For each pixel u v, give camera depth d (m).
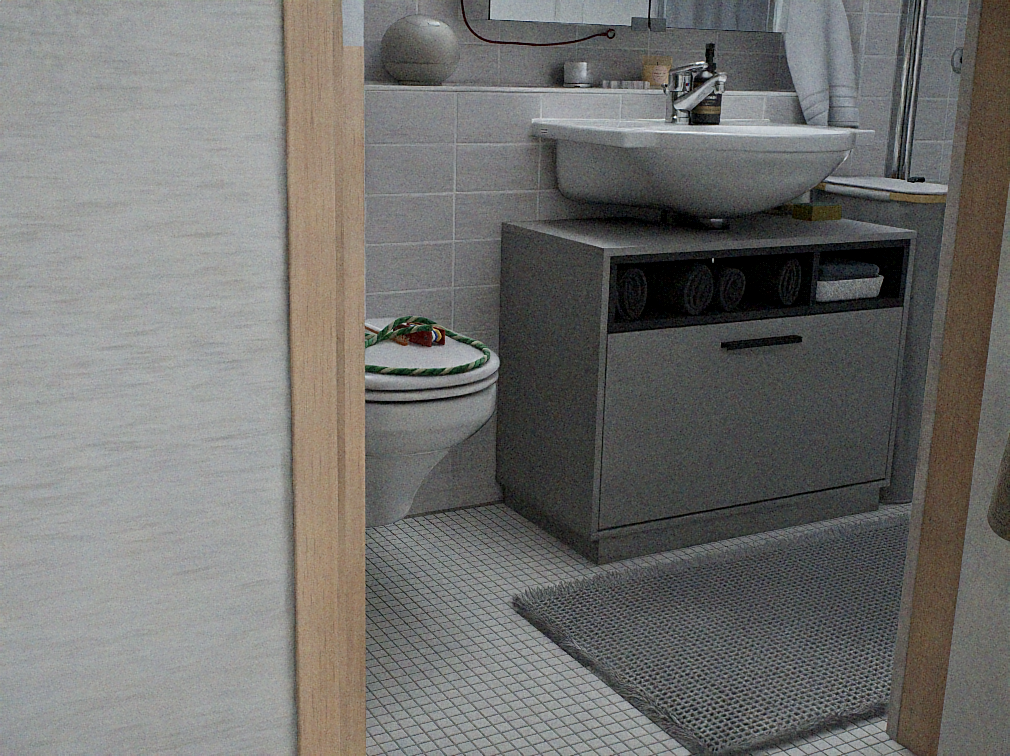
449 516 2.716
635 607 2.268
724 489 2.577
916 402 2.812
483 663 2.053
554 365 2.499
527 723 1.872
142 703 1.137
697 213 2.534
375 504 2.237
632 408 2.414
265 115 1.065
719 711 1.910
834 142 2.379
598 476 2.413
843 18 2.915
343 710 1.241
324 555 1.178
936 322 1.701
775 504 2.657
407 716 1.881
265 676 1.191
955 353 1.673
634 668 2.032
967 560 1.633
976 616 1.629
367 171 2.470
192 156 1.043
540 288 2.518
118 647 1.113
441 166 2.545
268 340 1.113
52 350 1.025
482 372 2.066
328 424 1.149
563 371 2.469
